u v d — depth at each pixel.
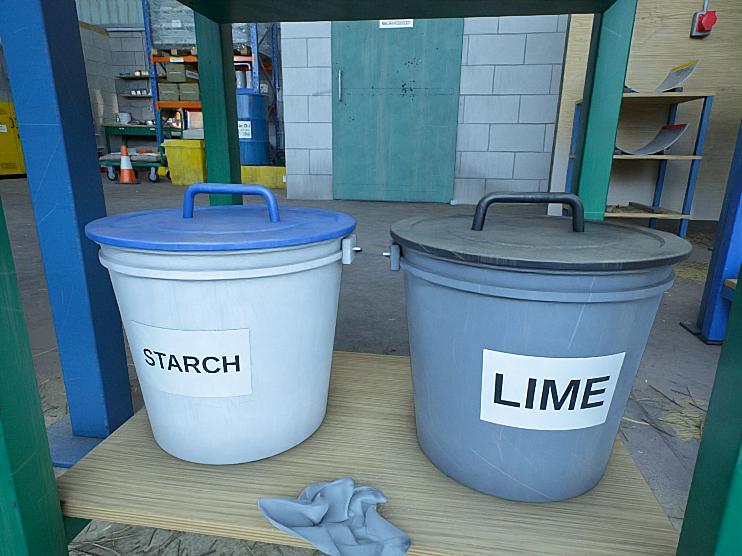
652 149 2.687
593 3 0.543
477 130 4.456
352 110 4.526
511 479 0.429
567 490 0.435
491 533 0.403
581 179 0.643
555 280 0.353
